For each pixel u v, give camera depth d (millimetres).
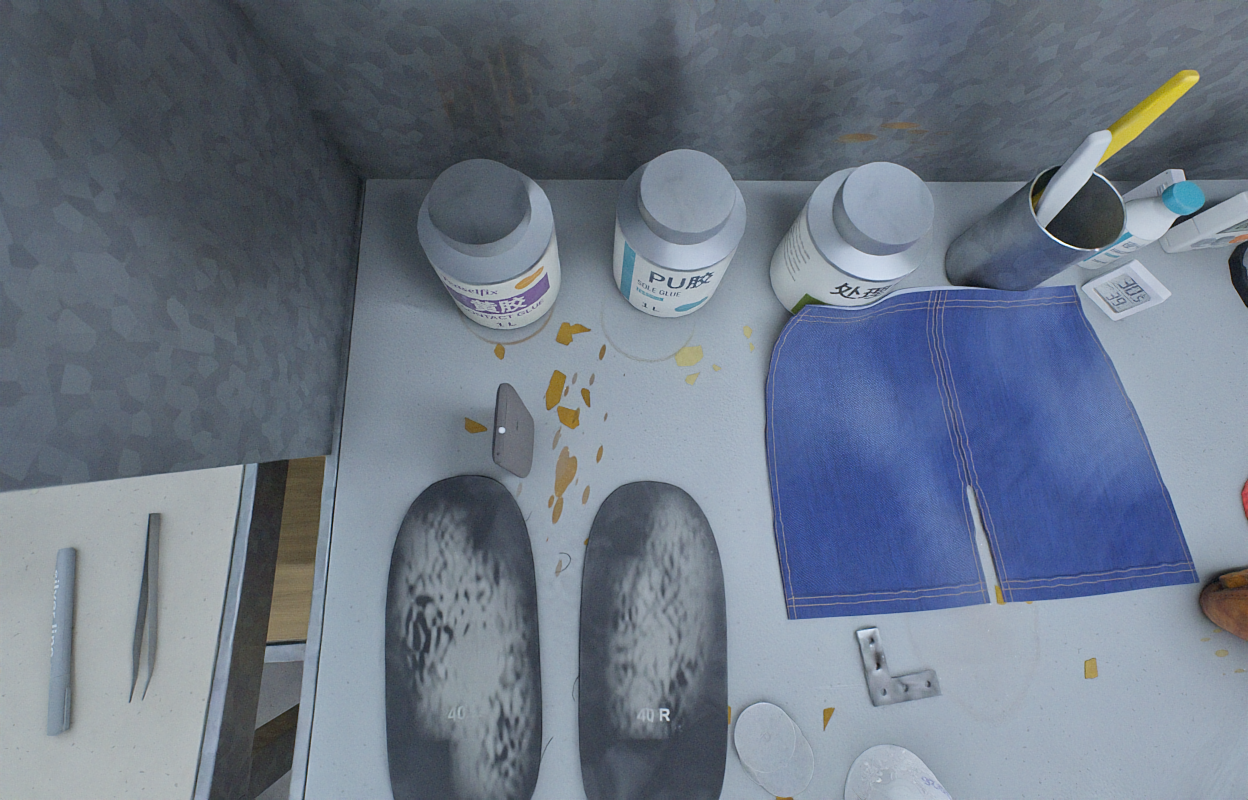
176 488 467
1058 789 432
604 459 476
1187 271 561
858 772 418
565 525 460
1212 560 486
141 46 278
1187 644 466
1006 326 522
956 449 494
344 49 390
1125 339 537
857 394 501
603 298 514
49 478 226
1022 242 453
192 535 459
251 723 463
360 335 491
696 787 411
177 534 458
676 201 395
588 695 423
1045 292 522
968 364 516
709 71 420
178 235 297
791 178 557
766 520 471
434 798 399
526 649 428
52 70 232
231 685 439
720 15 374
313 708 416
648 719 421
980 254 496
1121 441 506
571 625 440
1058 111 479
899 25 388
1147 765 441
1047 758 437
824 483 478
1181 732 449
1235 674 463
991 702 445
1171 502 494
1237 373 535
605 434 482
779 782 417
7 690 424
